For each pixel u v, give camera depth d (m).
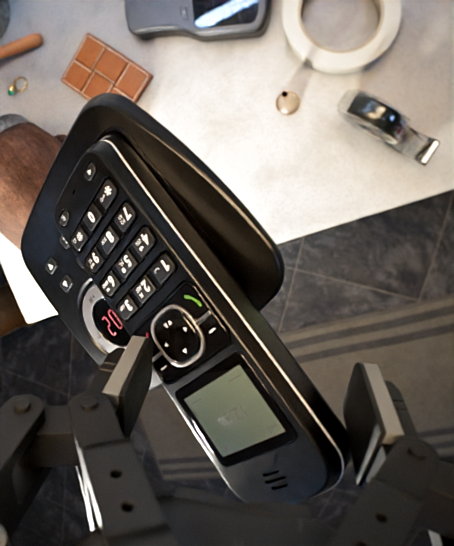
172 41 0.411
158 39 0.417
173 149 0.142
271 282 0.139
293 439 0.118
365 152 0.364
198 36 0.373
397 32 0.309
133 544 0.067
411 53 0.310
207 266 0.134
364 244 1.146
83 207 0.158
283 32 0.358
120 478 0.084
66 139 0.171
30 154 0.424
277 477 0.129
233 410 0.133
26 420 0.109
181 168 0.143
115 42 0.439
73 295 0.212
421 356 1.156
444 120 0.317
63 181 0.182
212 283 0.131
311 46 0.333
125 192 0.140
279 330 1.366
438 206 1.006
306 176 0.400
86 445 0.099
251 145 0.415
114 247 0.153
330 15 0.332
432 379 1.158
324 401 0.125
